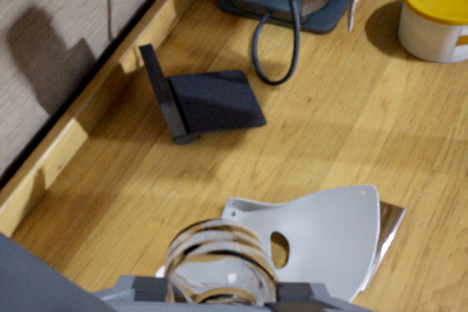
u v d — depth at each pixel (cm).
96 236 60.4
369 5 72.4
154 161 64.2
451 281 55.3
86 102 63.3
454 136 62.7
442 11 60.5
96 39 64.7
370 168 61.7
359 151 62.7
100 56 66.7
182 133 62.4
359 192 54.7
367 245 54.5
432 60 67.2
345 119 64.8
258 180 62.0
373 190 53.9
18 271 5.5
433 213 58.7
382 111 64.9
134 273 58.2
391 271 56.2
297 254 56.7
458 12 60.3
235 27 72.4
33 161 60.2
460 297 54.5
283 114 65.7
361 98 65.9
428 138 62.8
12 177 59.5
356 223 55.4
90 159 64.9
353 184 60.9
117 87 67.3
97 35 64.5
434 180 60.4
